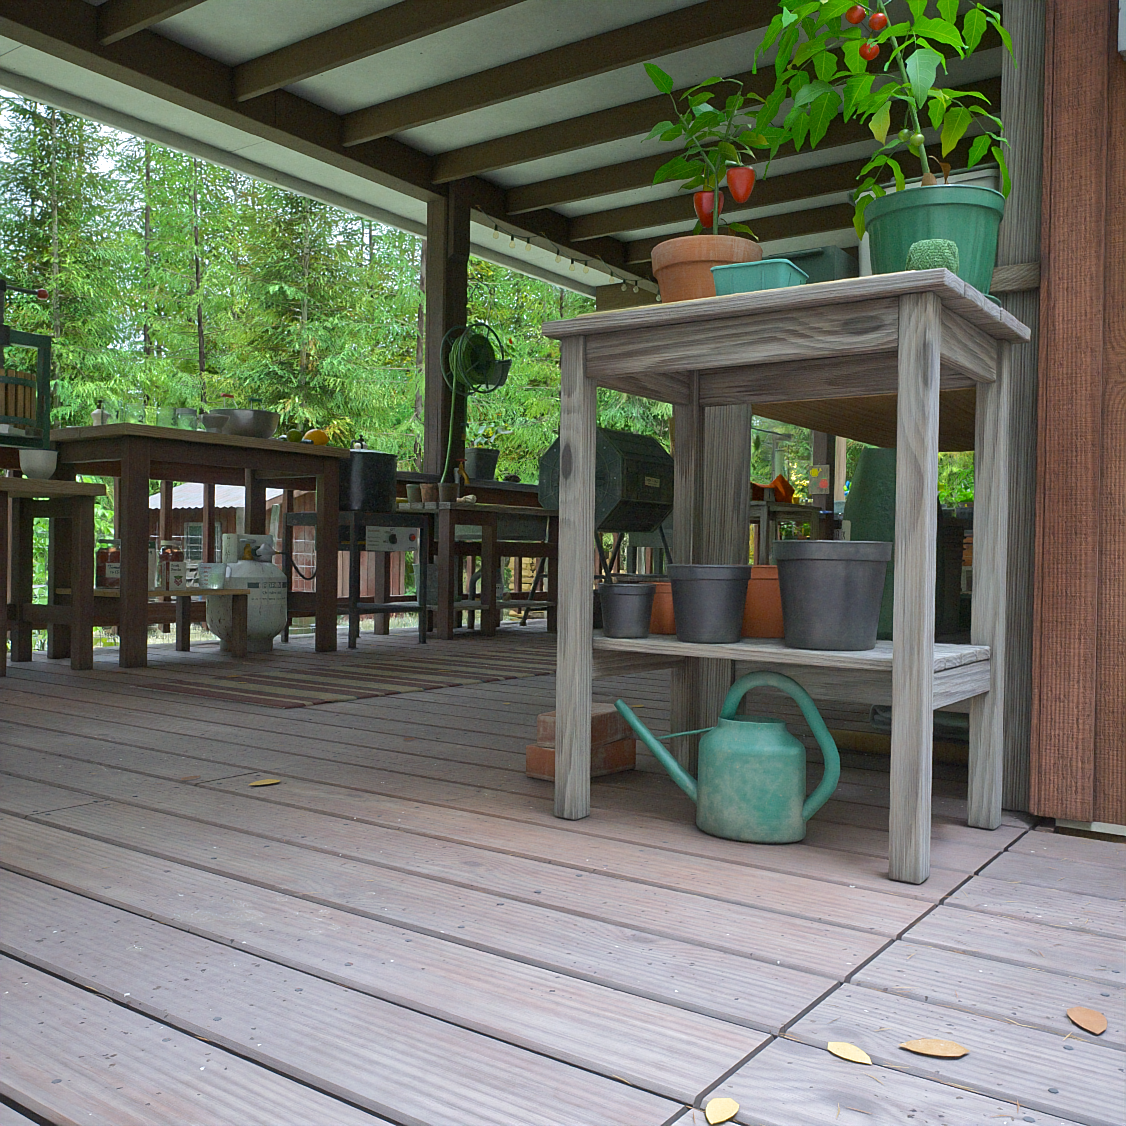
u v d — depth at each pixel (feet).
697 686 6.303
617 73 15.151
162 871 4.402
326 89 15.834
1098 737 5.290
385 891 4.192
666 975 3.395
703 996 3.237
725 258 5.705
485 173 19.231
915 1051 2.898
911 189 4.996
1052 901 4.201
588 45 14.100
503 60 14.813
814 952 3.617
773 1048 2.901
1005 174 5.451
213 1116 2.504
